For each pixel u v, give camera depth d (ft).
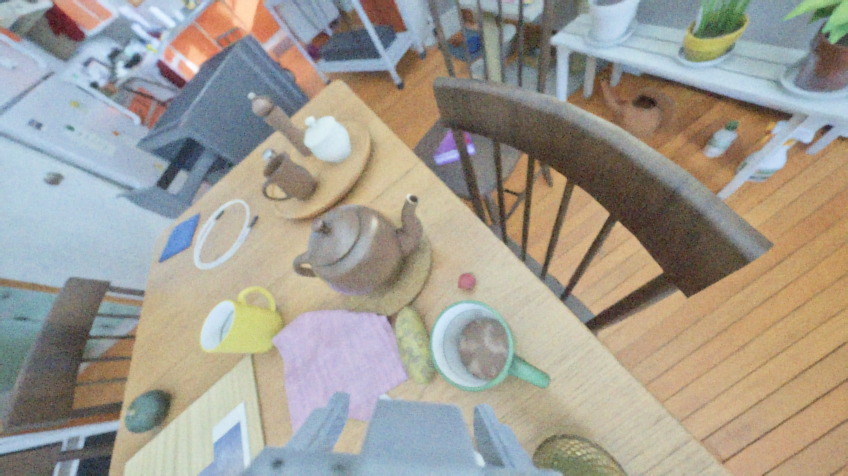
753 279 2.589
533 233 3.717
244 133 3.955
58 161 4.436
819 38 1.746
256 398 1.449
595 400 0.879
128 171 5.163
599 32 2.891
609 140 0.809
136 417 1.597
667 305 2.775
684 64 2.440
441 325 0.930
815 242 2.521
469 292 1.220
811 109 1.919
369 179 1.892
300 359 1.433
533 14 3.153
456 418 0.275
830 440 2.028
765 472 2.088
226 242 2.358
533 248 3.625
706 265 0.664
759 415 2.220
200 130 3.350
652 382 2.573
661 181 0.704
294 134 2.056
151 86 9.111
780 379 2.255
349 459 0.299
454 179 2.839
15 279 4.742
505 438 0.440
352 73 8.530
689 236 0.681
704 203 0.630
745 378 2.338
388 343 1.267
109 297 5.895
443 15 6.496
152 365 2.019
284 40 13.690
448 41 6.882
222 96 3.696
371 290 1.199
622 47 2.864
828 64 1.763
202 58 13.420
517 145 1.237
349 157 1.947
